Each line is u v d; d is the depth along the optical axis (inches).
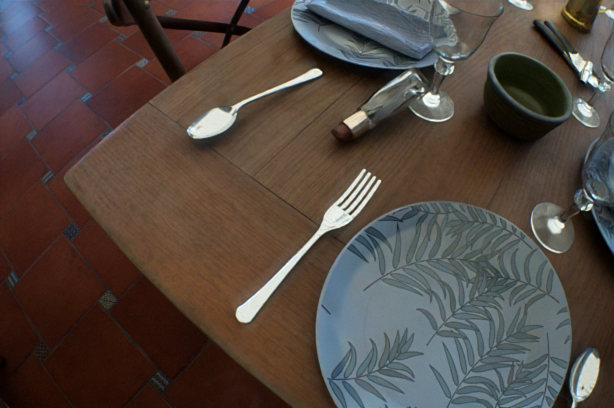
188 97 19.11
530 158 18.05
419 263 14.76
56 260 45.21
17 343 38.89
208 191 16.36
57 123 57.26
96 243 46.85
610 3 31.11
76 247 46.38
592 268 15.06
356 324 13.45
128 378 38.71
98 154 17.20
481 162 17.70
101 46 67.77
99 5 76.70
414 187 16.82
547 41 24.01
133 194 16.16
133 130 17.96
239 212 15.92
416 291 14.20
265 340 13.42
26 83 62.98
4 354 37.82
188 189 16.37
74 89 61.42
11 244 45.78
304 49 21.22
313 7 21.85
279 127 18.21
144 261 14.66
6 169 52.30
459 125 18.81
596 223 15.28
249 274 14.63
